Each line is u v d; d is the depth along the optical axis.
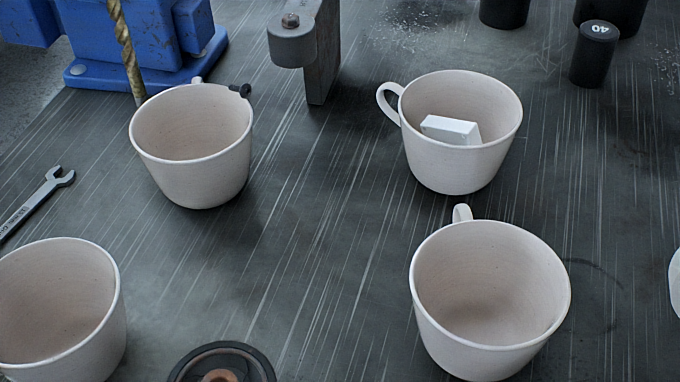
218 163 0.526
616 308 0.498
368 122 0.659
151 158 0.519
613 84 0.690
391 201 0.583
